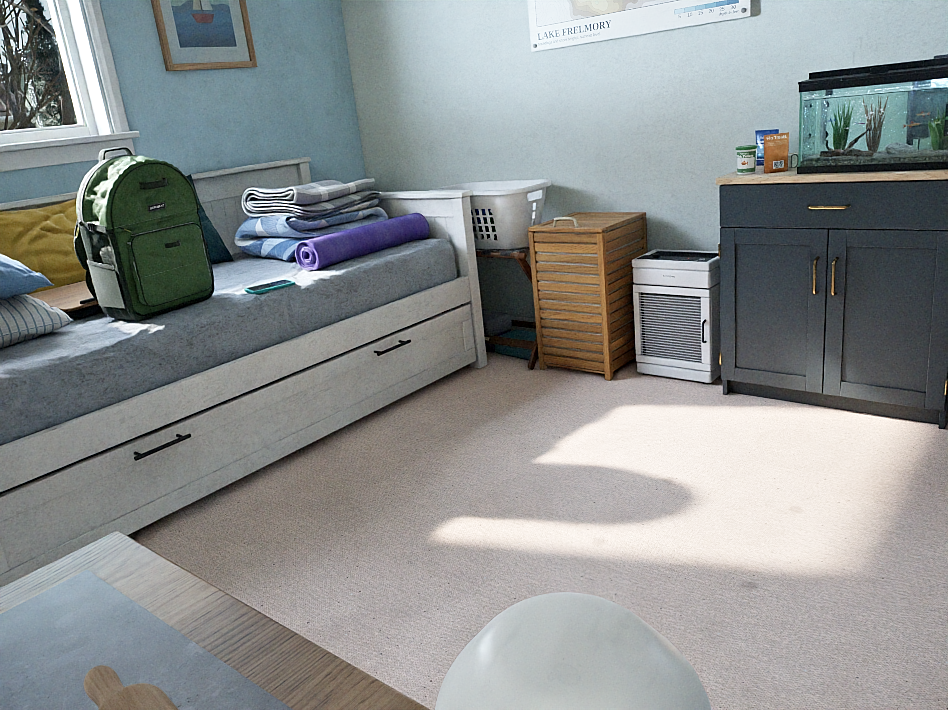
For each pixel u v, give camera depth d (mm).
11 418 1861
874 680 1360
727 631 1522
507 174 3402
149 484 2129
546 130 3204
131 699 389
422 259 2924
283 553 1986
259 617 513
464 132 3487
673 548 1814
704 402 2614
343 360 2624
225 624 510
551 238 2886
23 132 2813
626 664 197
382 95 3745
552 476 2225
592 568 1774
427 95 3562
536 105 3199
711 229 2870
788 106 2568
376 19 3624
